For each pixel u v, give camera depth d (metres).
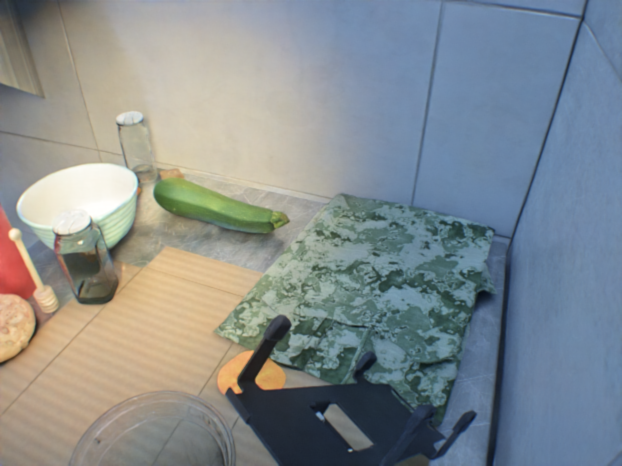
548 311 0.342
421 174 0.626
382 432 0.286
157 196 0.613
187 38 0.633
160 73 0.687
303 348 0.443
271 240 0.596
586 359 0.235
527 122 0.530
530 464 0.280
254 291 0.514
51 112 0.832
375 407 0.315
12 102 0.858
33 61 0.753
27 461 0.357
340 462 0.232
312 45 0.574
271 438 0.220
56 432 0.379
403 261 0.543
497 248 0.583
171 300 0.508
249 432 0.384
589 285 0.261
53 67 0.761
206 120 0.709
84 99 0.779
